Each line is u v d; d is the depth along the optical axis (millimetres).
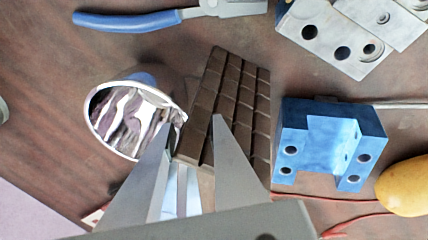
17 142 448
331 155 318
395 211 341
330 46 221
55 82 355
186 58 307
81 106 376
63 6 287
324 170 336
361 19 196
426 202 318
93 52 318
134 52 311
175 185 268
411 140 339
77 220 601
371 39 216
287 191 437
